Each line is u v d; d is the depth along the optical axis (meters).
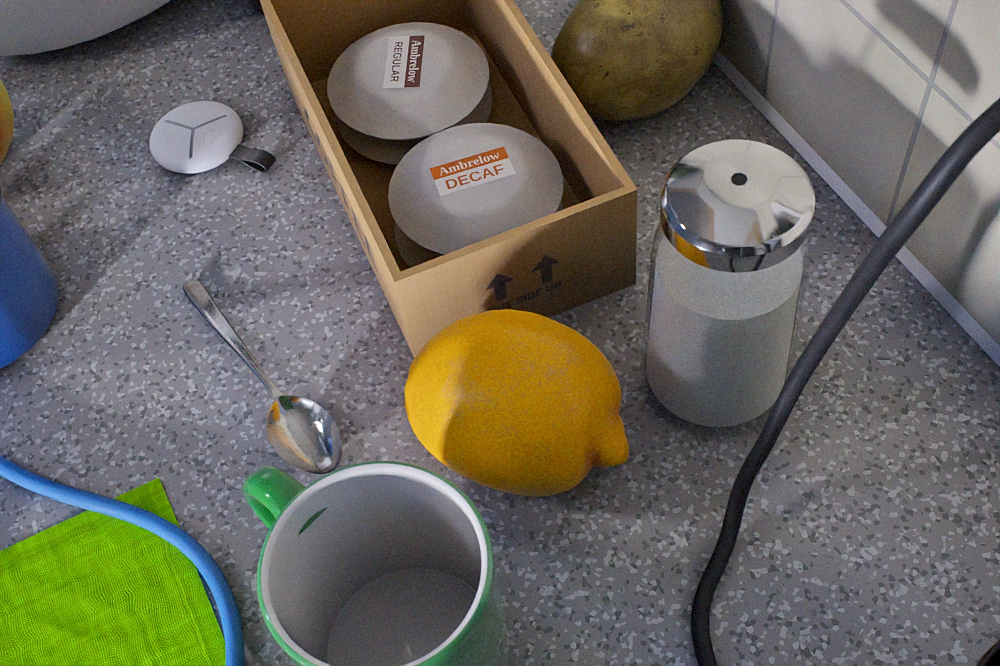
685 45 0.579
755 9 0.583
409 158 0.575
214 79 0.672
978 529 0.488
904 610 0.473
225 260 0.602
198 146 0.630
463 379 0.472
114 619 0.504
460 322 0.498
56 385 0.572
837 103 0.555
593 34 0.574
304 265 0.595
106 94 0.674
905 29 0.484
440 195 0.548
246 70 0.673
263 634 0.495
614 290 0.567
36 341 0.582
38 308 0.576
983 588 0.475
